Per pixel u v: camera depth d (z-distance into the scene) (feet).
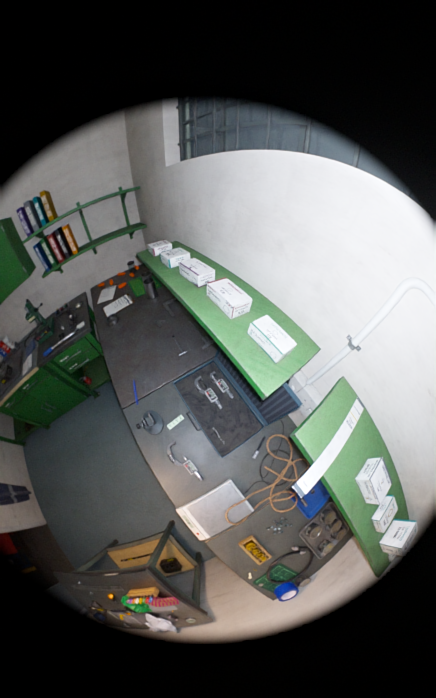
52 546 1.941
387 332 0.613
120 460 4.433
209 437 2.128
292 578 0.831
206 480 1.879
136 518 3.520
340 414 0.979
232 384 2.425
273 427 2.197
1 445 2.742
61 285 3.231
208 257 1.986
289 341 1.126
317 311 1.113
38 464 3.857
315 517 1.394
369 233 0.383
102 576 0.807
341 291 0.822
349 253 0.598
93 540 2.775
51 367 3.201
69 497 3.499
